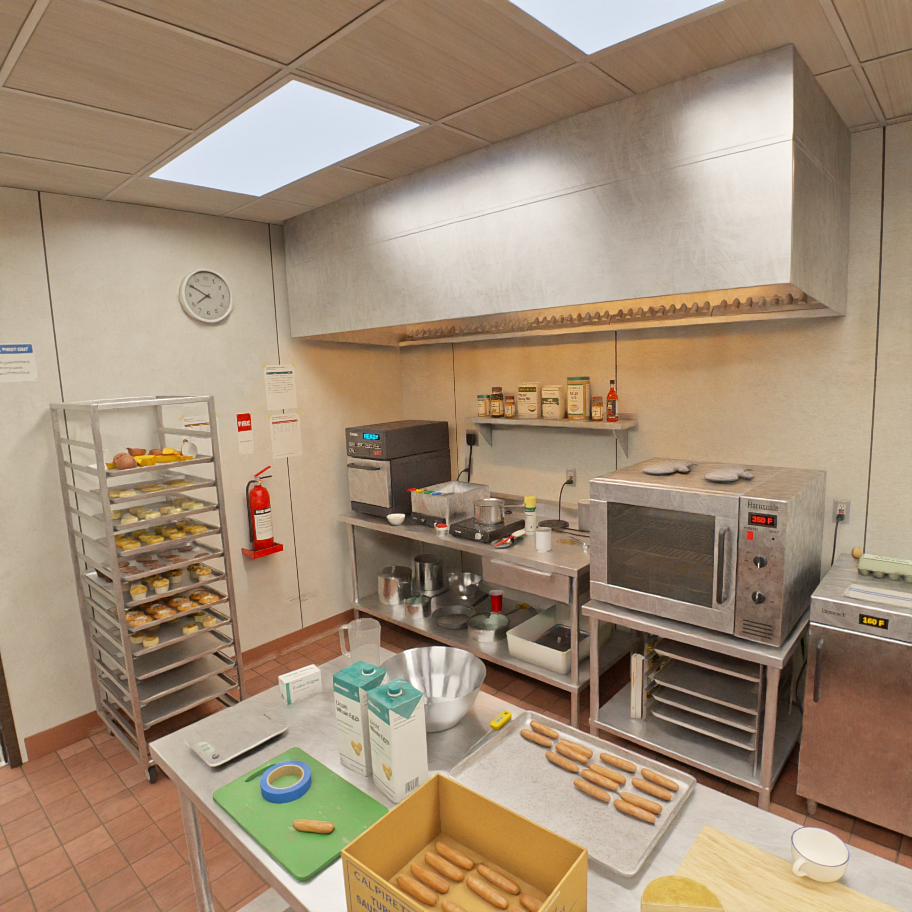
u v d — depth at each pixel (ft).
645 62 5.853
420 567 13.717
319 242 10.849
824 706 7.054
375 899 3.051
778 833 3.703
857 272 8.048
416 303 9.362
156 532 9.130
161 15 4.677
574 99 6.683
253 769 4.528
